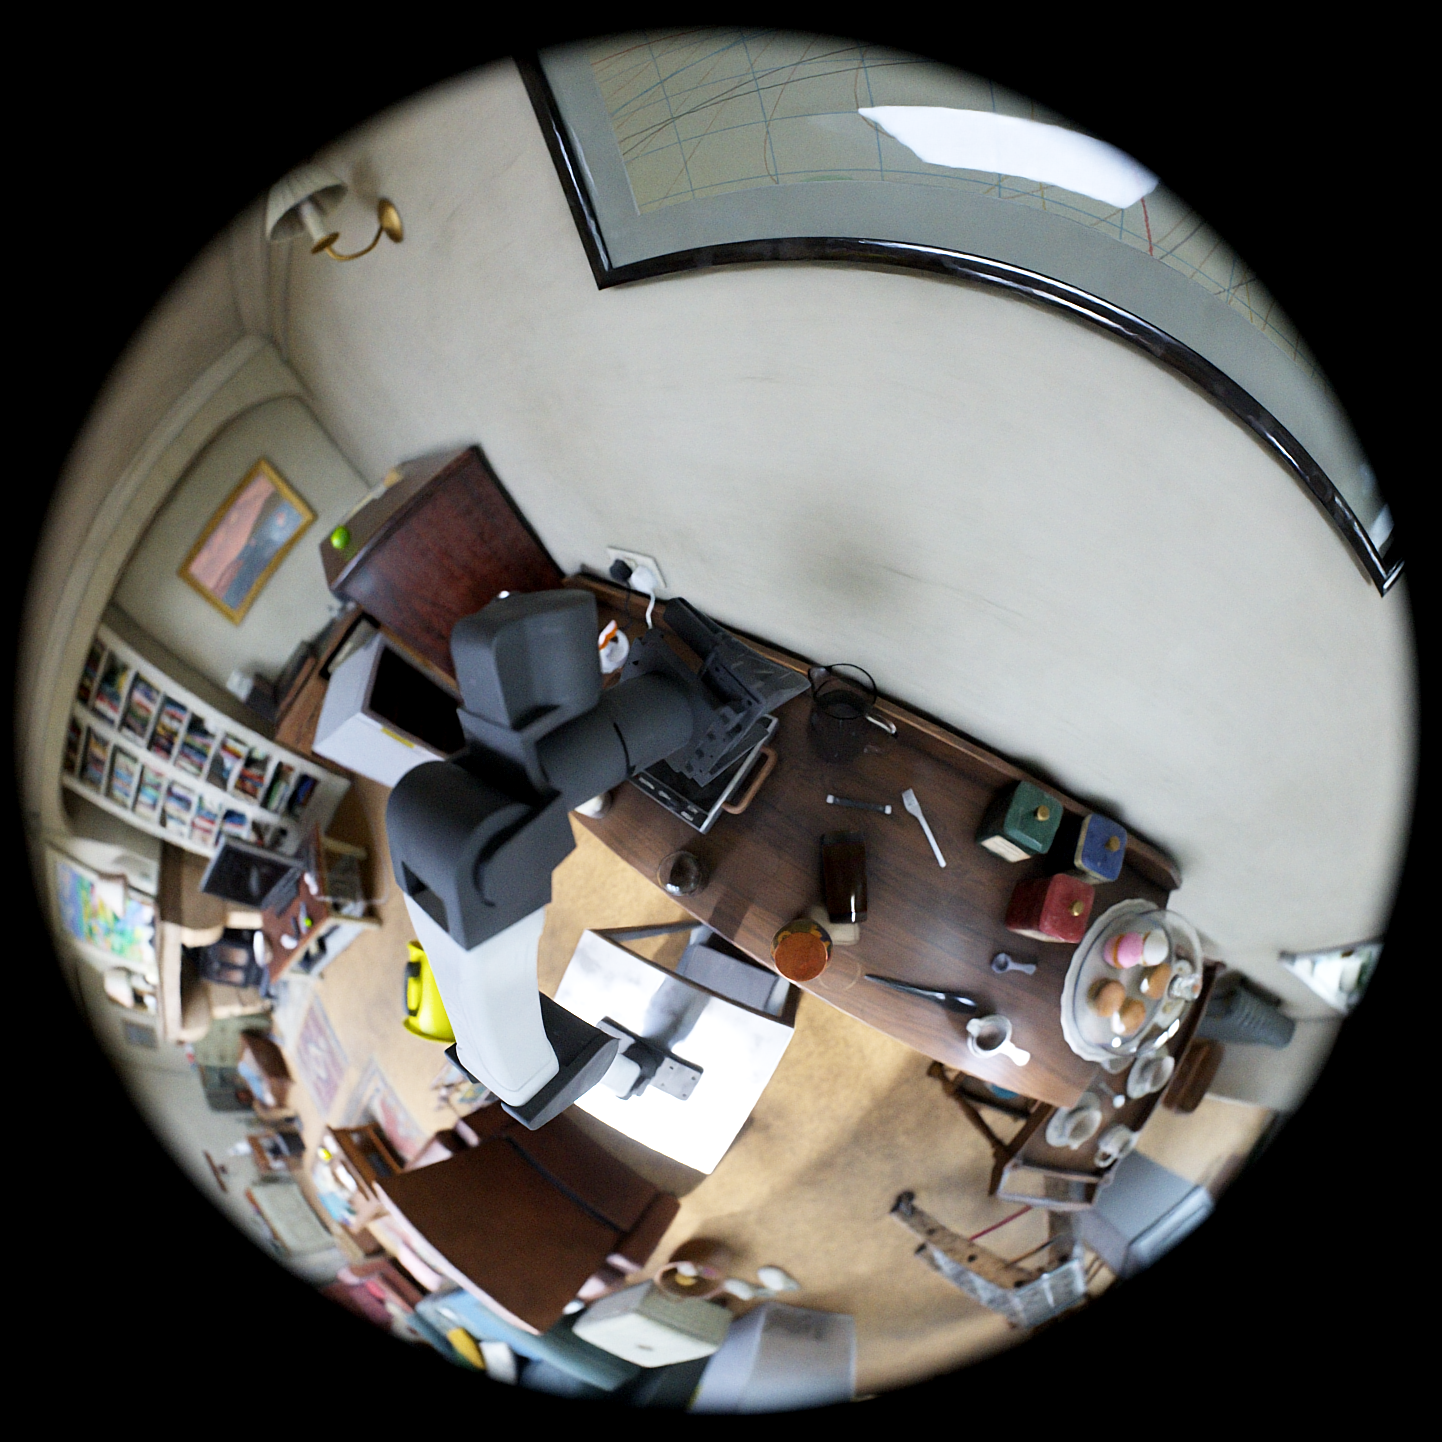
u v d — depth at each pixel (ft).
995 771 1.788
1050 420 0.564
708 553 2.056
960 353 0.574
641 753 0.743
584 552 2.947
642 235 0.555
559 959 4.680
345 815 6.987
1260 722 0.474
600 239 0.576
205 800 3.741
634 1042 1.643
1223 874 0.887
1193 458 0.311
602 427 1.555
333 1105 3.281
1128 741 1.105
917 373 0.698
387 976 4.906
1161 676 0.804
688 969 3.643
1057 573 0.905
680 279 0.715
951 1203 1.755
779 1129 3.068
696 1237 2.162
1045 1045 1.163
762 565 1.882
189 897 2.663
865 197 0.279
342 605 6.513
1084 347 0.339
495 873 0.435
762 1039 1.572
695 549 2.091
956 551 1.132
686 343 0.957
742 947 1.891
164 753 2.579
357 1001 4.699
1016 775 1.710
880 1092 3.062
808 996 3.893
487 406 1.757
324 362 1.795
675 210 0.451
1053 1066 1.072
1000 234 0.215
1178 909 1.393
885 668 1.969
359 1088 3.627
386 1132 3.096
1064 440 0.578
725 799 2.173
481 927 0.441
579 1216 1.715
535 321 1.036
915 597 1.440
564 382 1.358
